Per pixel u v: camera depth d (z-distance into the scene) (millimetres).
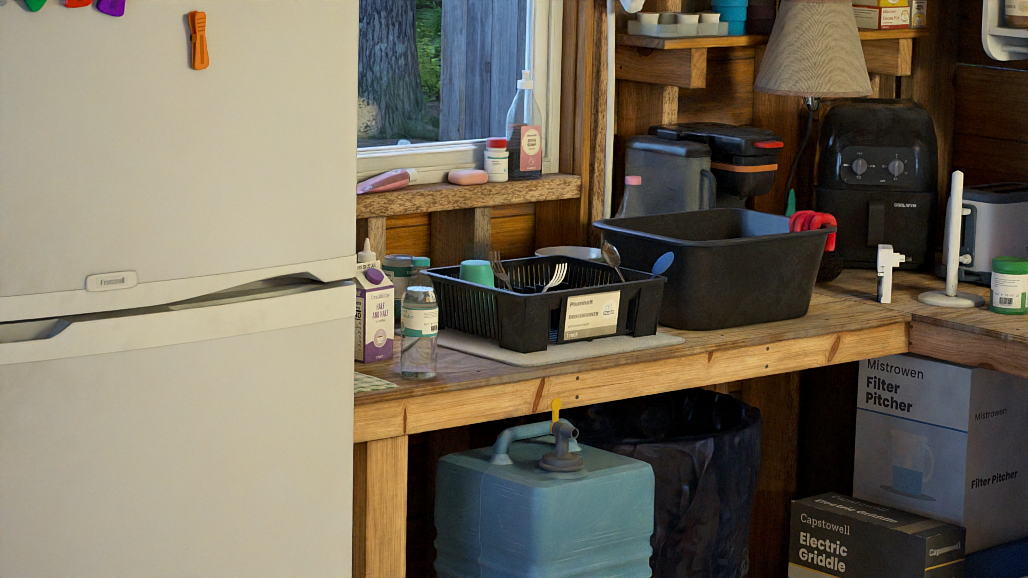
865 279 5410
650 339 4682
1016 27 5517
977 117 5954
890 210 5477
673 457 4723
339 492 4045
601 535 4376
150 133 3683
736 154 5217
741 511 4856
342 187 3959
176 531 3817
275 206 3860
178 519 3816
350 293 4003
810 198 5685
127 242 3685
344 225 3974
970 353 4962
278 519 3953
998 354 4908
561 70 5369
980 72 5934
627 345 4622
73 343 3653
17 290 3590
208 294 3896
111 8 3597
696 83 5356
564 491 4306
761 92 5839
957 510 5342
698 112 5759
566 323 4571
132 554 3771
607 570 4407
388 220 5239
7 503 3632
